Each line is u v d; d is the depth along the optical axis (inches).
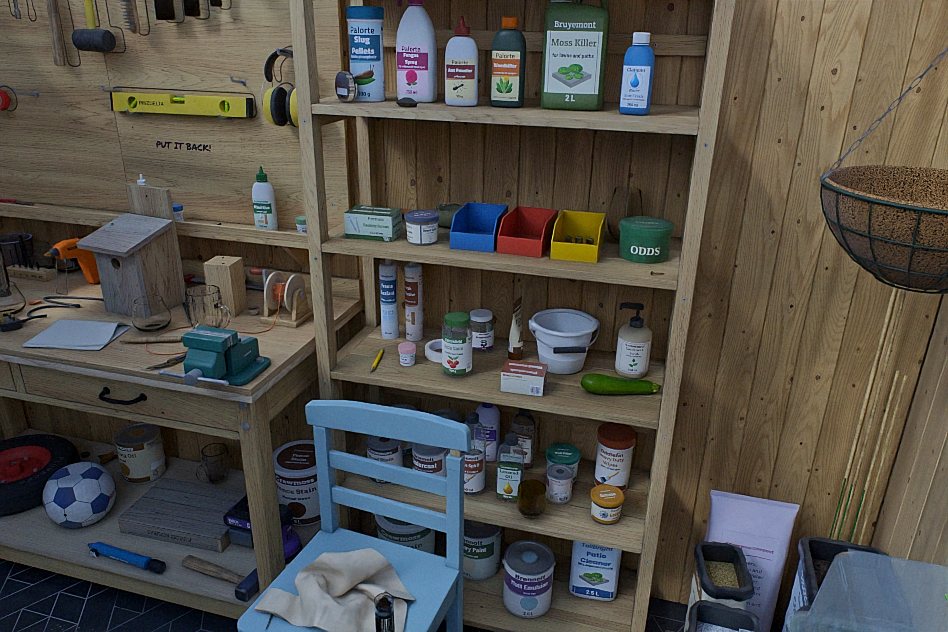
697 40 65.87
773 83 66.27
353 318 88.69
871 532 80.22
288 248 81.76
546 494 79.57
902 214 43.21
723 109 68.28
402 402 91.37
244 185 84.30
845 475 74.58
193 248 91.47
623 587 88.03
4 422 108.59
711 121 55.75
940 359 67.70
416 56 65.39
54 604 89.31
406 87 66.82
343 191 81.02
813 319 73.27
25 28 84.59
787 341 74.83
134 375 68.60
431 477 67.78
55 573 94.23
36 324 77.88
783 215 70.31
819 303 72.52
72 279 91.10
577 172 74.34
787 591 86.05
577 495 80.20
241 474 101.53
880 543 77.68
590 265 64.89
